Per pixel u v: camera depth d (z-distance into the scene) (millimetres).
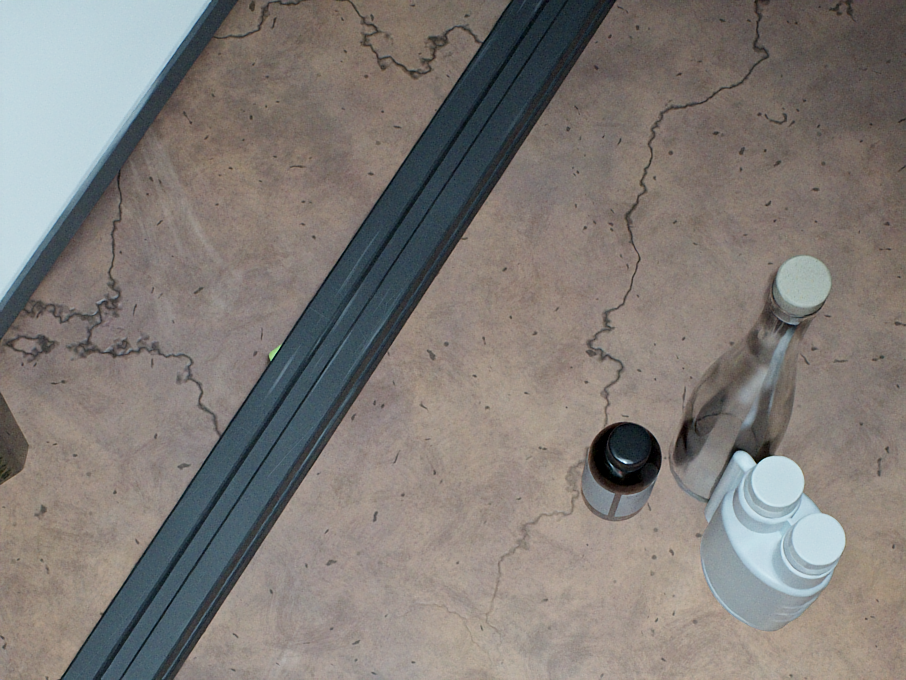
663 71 1393
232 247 1368
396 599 1312
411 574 1315
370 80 1394
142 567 1091
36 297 1362
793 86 1389
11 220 534
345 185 1377
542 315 1354
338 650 1305
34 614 1313
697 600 1309
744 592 1237
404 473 1331
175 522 1097
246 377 1347
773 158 1377
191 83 1396
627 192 1373
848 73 1391
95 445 1338
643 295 1357
